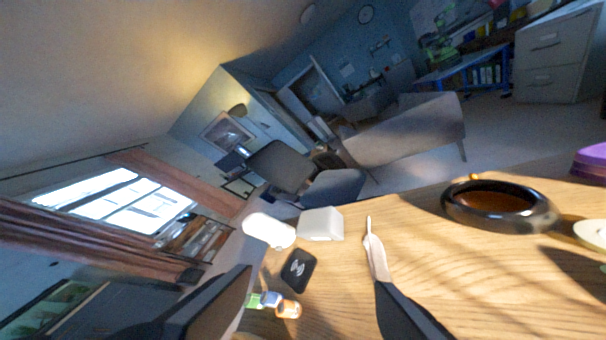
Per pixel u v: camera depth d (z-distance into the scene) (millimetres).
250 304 288
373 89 3296
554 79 945
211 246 2079
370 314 209
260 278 375
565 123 872
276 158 1078
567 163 229
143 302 1329
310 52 3058
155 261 1640
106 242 1462
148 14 954
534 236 187
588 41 754
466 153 1080
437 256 222
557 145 799
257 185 3628
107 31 909
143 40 1076
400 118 847
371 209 364
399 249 257
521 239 190
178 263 1837
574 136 790
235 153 2615
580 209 184
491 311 159
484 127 1195
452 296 182
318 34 2776
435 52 1768
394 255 254
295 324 249
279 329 256
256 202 2729
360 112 2482
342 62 3119
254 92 2235
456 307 174
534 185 229
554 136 845
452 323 166
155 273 1596
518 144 922
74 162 1632
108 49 998
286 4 1596
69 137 1478
